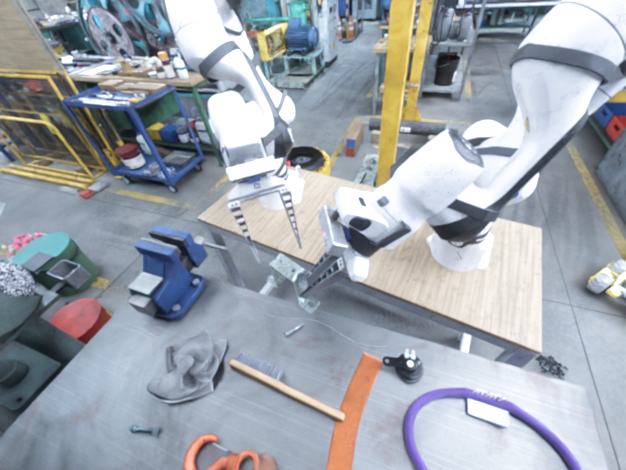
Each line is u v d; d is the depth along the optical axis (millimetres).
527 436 543
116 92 2444
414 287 795
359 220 388
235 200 565
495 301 747
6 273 731
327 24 4812
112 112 3056
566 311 1595
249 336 727
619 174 2164
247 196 571
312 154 1915
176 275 775
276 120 668
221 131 572
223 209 1108
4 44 2778
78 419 619
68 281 1017
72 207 2657
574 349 1448
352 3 8504
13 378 1445
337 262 480
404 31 1282
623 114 2703
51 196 2818
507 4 4601
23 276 765
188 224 2364
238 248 2125
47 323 1001
